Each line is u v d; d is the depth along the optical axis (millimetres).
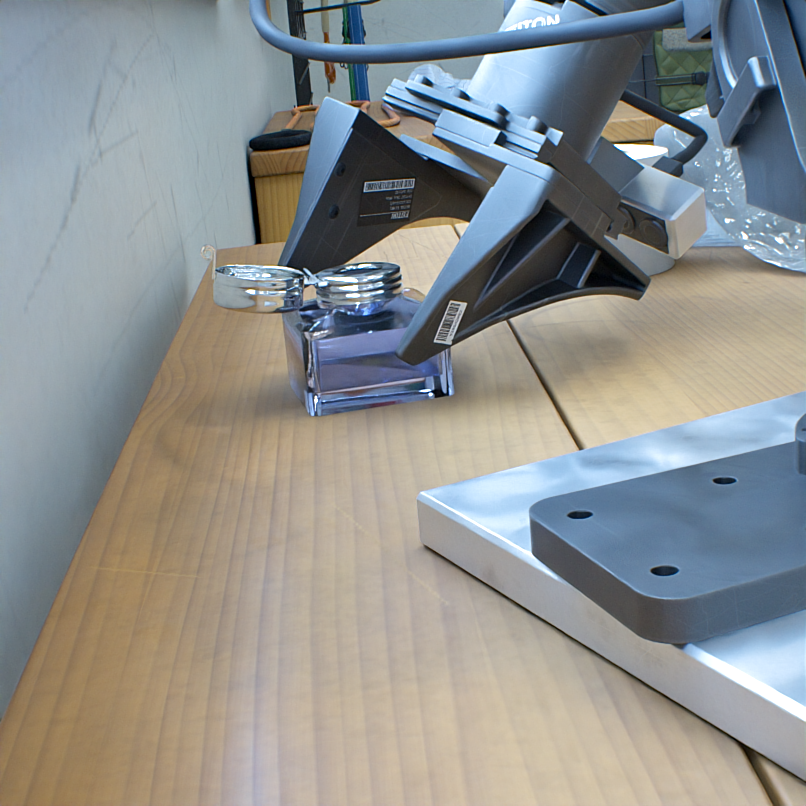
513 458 456
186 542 410
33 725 306
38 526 456
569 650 319
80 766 286
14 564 419
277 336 662
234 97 1516
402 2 4069
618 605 294
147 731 300
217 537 412
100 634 352
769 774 259
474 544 359
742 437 403
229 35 1518
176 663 332
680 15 361
